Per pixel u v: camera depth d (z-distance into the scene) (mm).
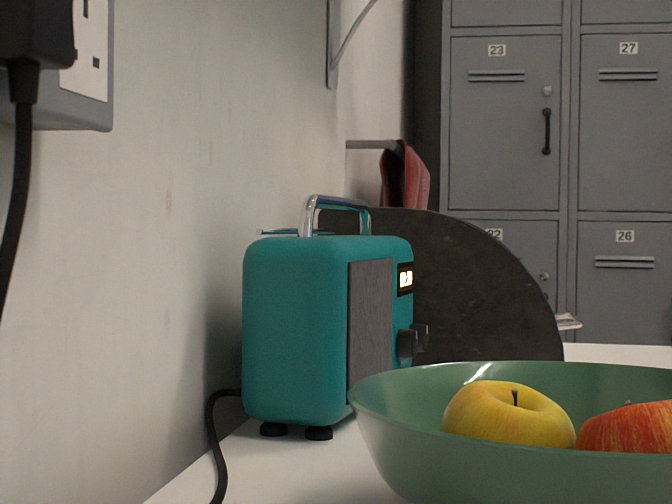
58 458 469
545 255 2112
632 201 2076
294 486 566
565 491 363
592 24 2085
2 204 411
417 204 1510
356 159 1498
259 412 688
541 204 2111
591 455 353
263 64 878
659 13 2054
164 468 625
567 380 588
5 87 333
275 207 937
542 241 2112
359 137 1528
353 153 1465
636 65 2066
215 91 727
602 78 2077
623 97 2073
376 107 1748
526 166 2114
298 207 1050
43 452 453
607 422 423
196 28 677
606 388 580
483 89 2126
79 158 488
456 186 2143
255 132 852
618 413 422
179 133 644
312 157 1128
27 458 437
